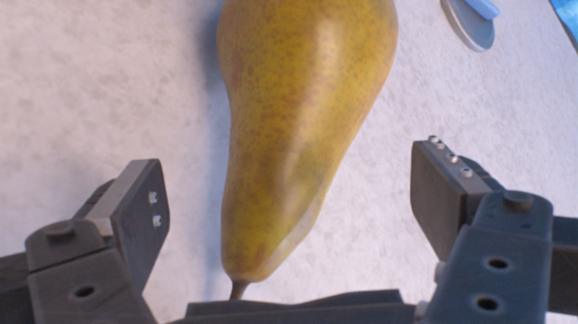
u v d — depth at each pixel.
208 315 0.067
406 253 0.271
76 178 0.160
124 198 0.104
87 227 0.090
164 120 0.188
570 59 0.615
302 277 0.215
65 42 0.170
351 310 0.065
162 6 0.202
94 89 0.172
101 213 0.098
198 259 0.182
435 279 0.065
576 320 0.406
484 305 0.057
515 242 0.067
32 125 0.155
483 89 0.406
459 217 0.098
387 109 0.298
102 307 0.059
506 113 0.425
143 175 0.116
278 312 0.066
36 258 0.081
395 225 0.271
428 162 0.117
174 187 0.183
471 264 0.063
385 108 0.297
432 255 0.288
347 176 0.255
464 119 0.366
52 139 0.158
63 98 0.164
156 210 0.124
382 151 0.282
